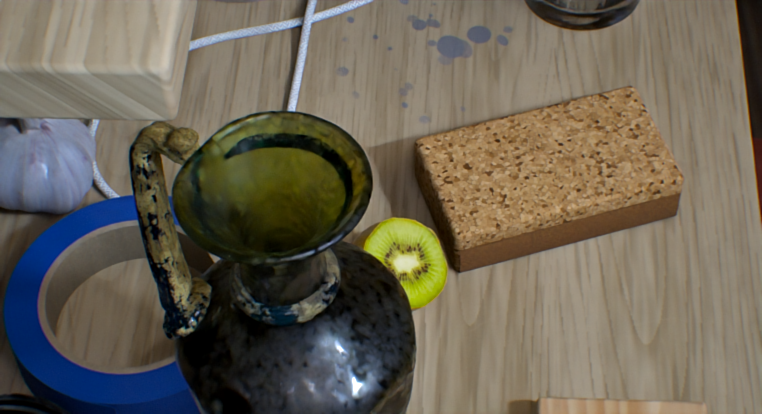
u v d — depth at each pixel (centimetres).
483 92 80.0
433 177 73.0
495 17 83.3
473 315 71.7
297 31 83.1
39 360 67.9
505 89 80.1
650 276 72.8
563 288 72.5
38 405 65.8
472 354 70.4
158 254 54.8
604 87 80.0
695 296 72.0
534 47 81.9
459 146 74.1
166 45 35.4
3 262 74.3
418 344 70.8
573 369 69.8
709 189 75.8
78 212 72.8
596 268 73.1
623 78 80.4
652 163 73.1
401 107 79.6
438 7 83.9
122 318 72.2
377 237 69.5
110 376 67.3
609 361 70.0
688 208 75.1
